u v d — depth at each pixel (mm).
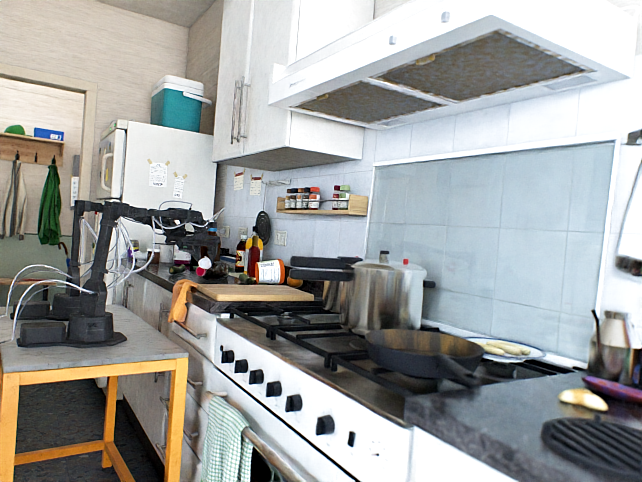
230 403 1416
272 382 1171
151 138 3000
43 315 1808
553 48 978
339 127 1898
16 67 3567
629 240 1092
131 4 3832
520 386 885
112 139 2978
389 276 1218
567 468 567
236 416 1239
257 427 1257
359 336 1315
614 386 902
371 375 947
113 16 3897
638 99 1093
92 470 2205
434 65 1137
